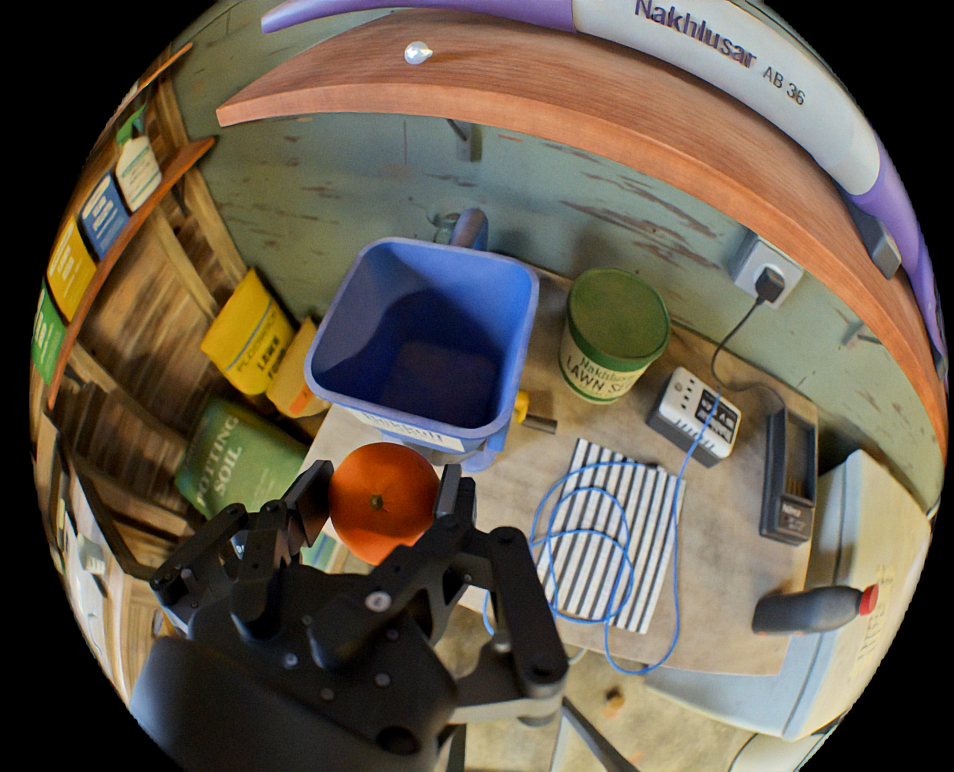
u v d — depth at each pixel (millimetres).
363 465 152
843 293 127
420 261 366
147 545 825
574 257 613
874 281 119
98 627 230
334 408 520
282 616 83
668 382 506
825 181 165
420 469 159
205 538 104
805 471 465
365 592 88
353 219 721
